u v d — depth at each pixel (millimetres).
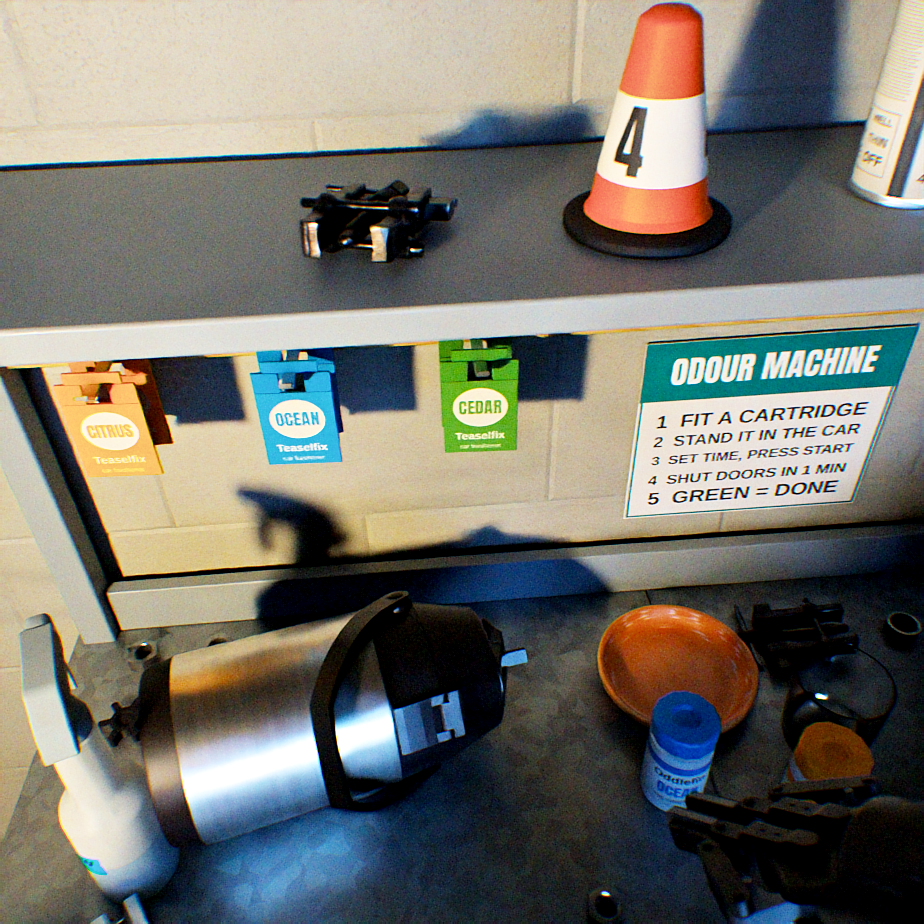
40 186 604
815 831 427
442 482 875
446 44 616
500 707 729
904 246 486
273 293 463
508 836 733
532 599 948
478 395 667
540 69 631
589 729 814
